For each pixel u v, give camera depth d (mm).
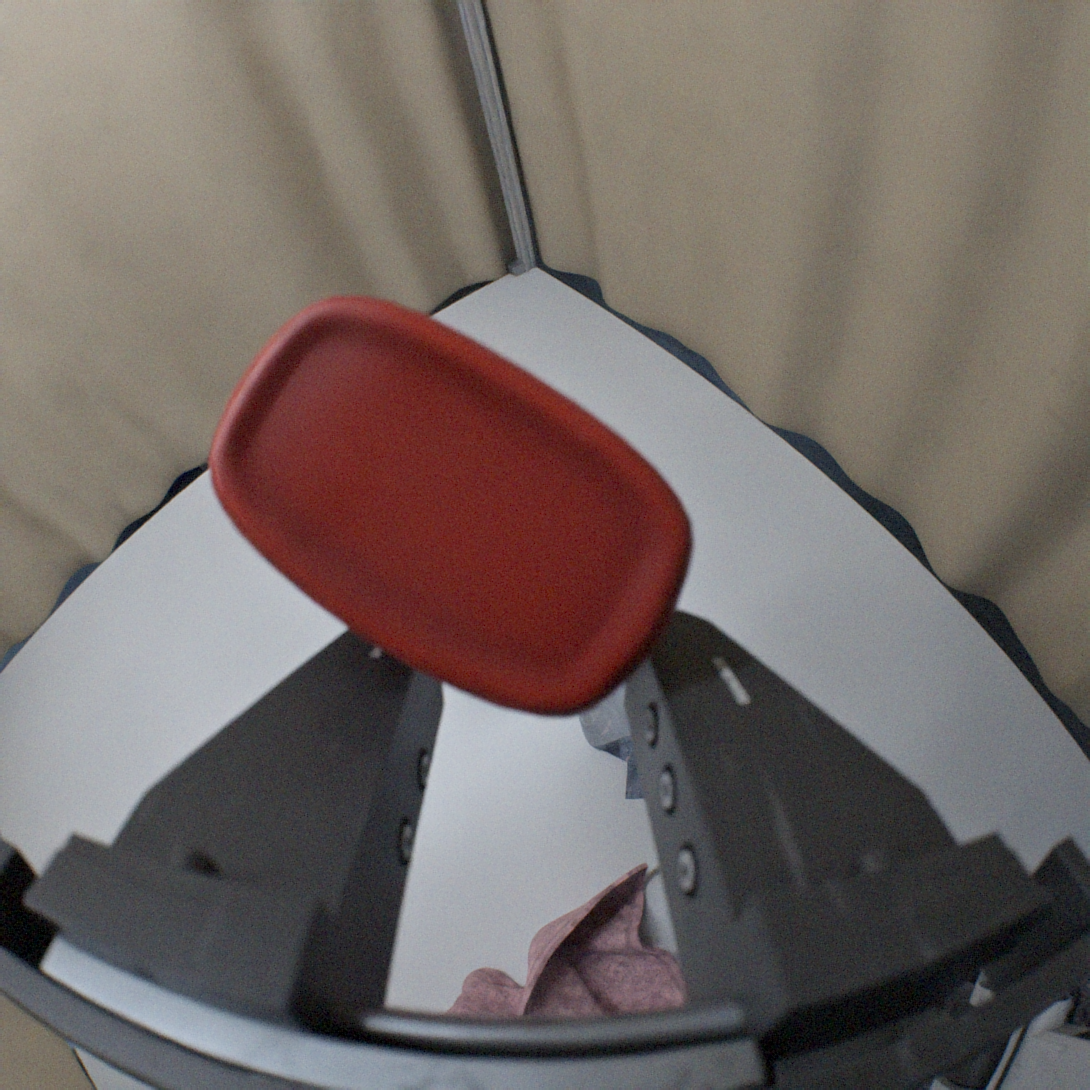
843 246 344
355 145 493
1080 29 70
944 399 352
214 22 277
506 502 76
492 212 667
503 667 75
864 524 481
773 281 417
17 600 538
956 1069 148
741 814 59
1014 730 355
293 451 73
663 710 81
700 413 574
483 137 577
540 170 599
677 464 546
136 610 568
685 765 67
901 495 463
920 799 56
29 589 554
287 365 72
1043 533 318
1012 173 183
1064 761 324
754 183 356
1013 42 113
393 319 73
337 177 523
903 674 407
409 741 82
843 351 425
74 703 516
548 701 75
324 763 66
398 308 74
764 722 75
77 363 455
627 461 76
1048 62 106
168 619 553
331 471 73
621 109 414
